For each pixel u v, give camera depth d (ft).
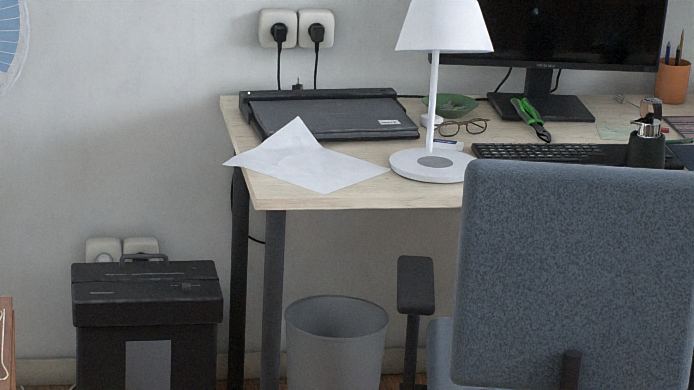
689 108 12.650
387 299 13.281
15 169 12.348
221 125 12.508
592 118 12.145
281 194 10.391
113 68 12.202
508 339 9.184
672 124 12.191
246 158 11.001
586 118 12.139
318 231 12.961
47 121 12.259
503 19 12.079
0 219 12.468
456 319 9.184
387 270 13.188
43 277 12.696
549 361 9.223
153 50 12.207
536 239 8.968
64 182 12.452
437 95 12.314
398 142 11.500
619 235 8.942
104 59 12.166
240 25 12.254
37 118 12.237
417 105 12.360
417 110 12.239
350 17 12.381
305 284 13.106
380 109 11.817
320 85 12.532
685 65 12.795
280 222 10.534
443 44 10.369
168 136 12.465
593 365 9.221
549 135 11.730
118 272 12.091
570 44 12.209
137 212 12.640
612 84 12.951
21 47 12.026
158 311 11.714
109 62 12.181
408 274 10.068
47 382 12.964
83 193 12.509
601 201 8.877
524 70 12.779
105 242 12.568
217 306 11.780
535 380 9.267
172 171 12.571
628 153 10.878
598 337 9.160
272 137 11.225
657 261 8.987
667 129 12.021
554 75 12.838
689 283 9.026
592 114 12.370
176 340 11.853
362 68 12.542
